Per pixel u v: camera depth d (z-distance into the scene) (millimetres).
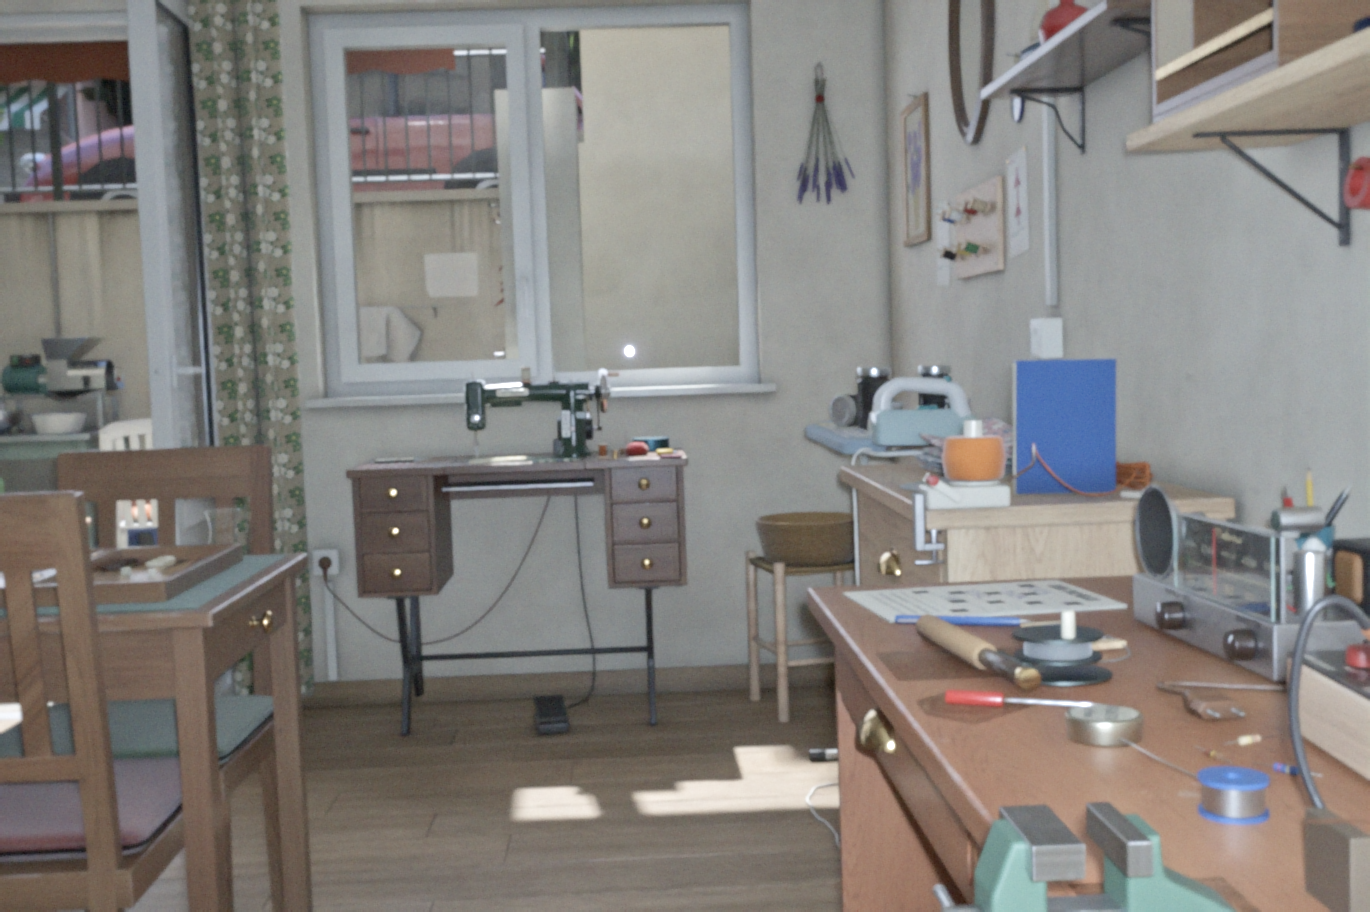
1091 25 2061
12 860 1894
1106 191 2475
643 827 3277
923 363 4052
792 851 3089
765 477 4553
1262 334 1889
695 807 3408
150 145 3814
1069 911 676
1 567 1786
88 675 1814
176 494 2715
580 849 3145
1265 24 1416
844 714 1813
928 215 3883
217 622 2002
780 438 4546
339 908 2851
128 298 7791
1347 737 988
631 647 4455
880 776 1820
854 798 1820
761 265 4507
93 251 7768
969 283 3479
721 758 3812
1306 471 1780
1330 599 768
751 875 2954
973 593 1730
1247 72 1456
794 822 3276
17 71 5252
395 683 4550
